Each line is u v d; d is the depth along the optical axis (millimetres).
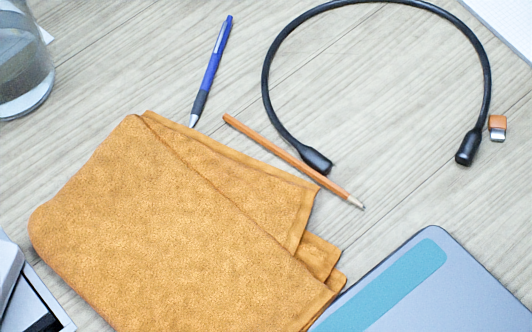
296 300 613
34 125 752
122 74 778
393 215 679
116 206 662
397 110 736
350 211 684
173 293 618
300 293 616
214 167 691
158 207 660
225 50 787
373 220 678
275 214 660
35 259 677
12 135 747
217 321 602
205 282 622
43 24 819
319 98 749
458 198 684
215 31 801
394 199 687
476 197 684
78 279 636
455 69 758
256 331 595
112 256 638
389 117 733
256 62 776
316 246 659
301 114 740
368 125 730
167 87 766
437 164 703
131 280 628
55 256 645
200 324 603
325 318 610
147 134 691
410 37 782
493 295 612
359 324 605
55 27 816
